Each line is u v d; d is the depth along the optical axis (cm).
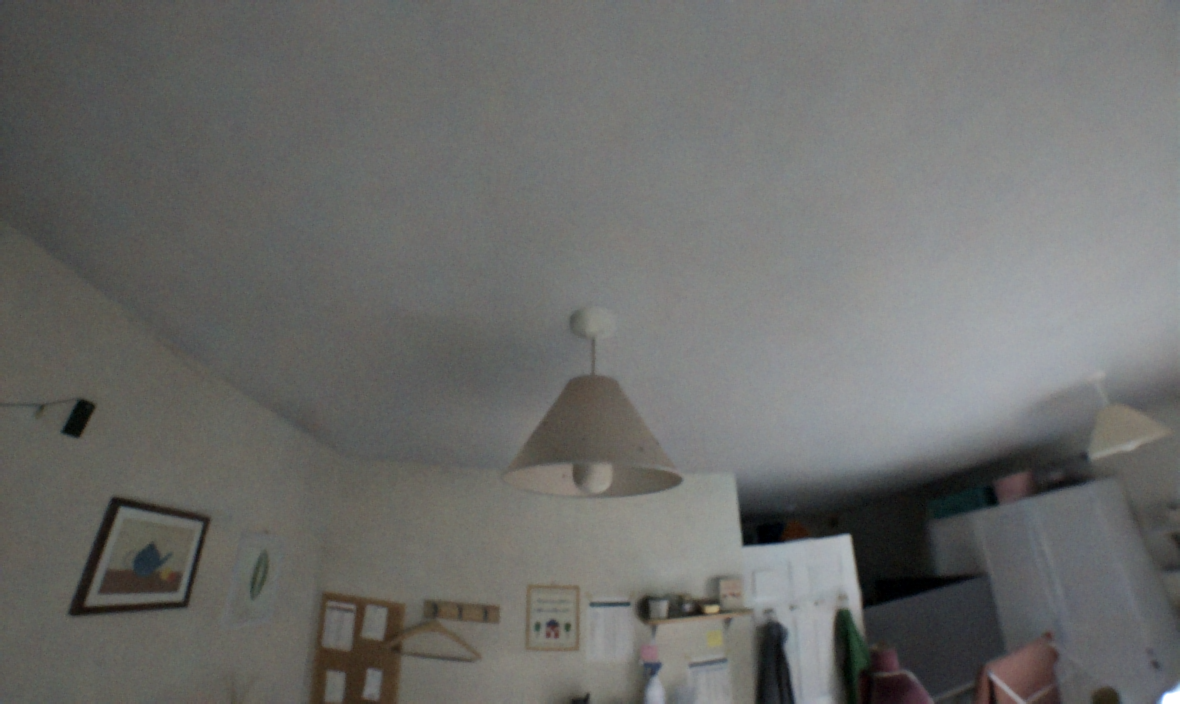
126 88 27.4
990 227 49.3
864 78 33.2
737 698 143.9
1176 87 25.0
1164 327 73.8
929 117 35.7
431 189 47.1
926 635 188.1
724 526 186.0
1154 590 130.5
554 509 181.2
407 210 49.8
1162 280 55.6
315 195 45.6
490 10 29.0
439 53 32.0
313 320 72.3
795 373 95.8
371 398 109.1
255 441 114.3
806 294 67.3
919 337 80.3
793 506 365.5
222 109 32.5
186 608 76.0
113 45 23.5
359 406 115.4
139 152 34.4
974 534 239.1
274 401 114.3
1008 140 36.1
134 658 58.0
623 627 157.1
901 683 87.4
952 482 312.8
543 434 54.5
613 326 73.0
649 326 76.7
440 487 178.4
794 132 40.1
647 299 69.1
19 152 29.6
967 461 245.3
